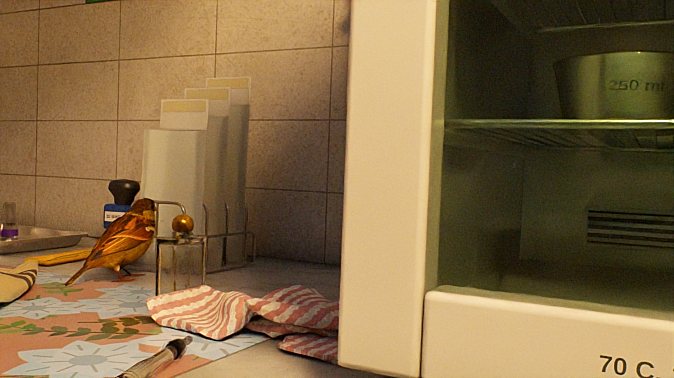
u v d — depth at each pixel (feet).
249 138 3.095
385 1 1.126
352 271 1.163
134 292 2.100
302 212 2.963
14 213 3.244
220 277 2.468
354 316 1.162
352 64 1.158
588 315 0.982
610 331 0.964
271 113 3.034
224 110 2.712
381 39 1.130
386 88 1.127
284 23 2.994
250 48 3.084
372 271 1.145
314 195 2.933
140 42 3.411
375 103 1.137
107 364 1.346
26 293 2.021
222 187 2.658
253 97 3.080
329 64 2.887
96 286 2.176
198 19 3.228
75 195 3.656
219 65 3.171
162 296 1.721
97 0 3.540
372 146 1.141
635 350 0.949
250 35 3.083
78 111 3.635
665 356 0.931
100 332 1.595
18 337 1.523
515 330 1.030
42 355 1.391
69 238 3.132
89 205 3.605
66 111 3.680
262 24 3.051
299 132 2.965
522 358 1.025
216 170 2.726
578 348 0.986
